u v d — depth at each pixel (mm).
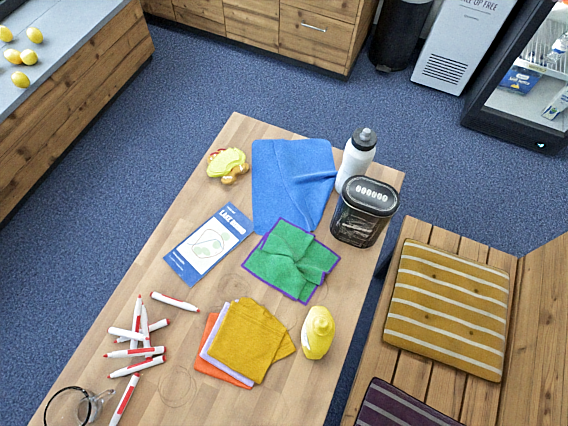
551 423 816
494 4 1701
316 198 990
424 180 1926
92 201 1792
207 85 2193
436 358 1055
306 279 883
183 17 2258
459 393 1040
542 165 2006
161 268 885
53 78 1620
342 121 2098
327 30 1932
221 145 1067
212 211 964
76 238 1696
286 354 798
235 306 828
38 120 1629
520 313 1115
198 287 867
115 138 1980
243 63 2295
